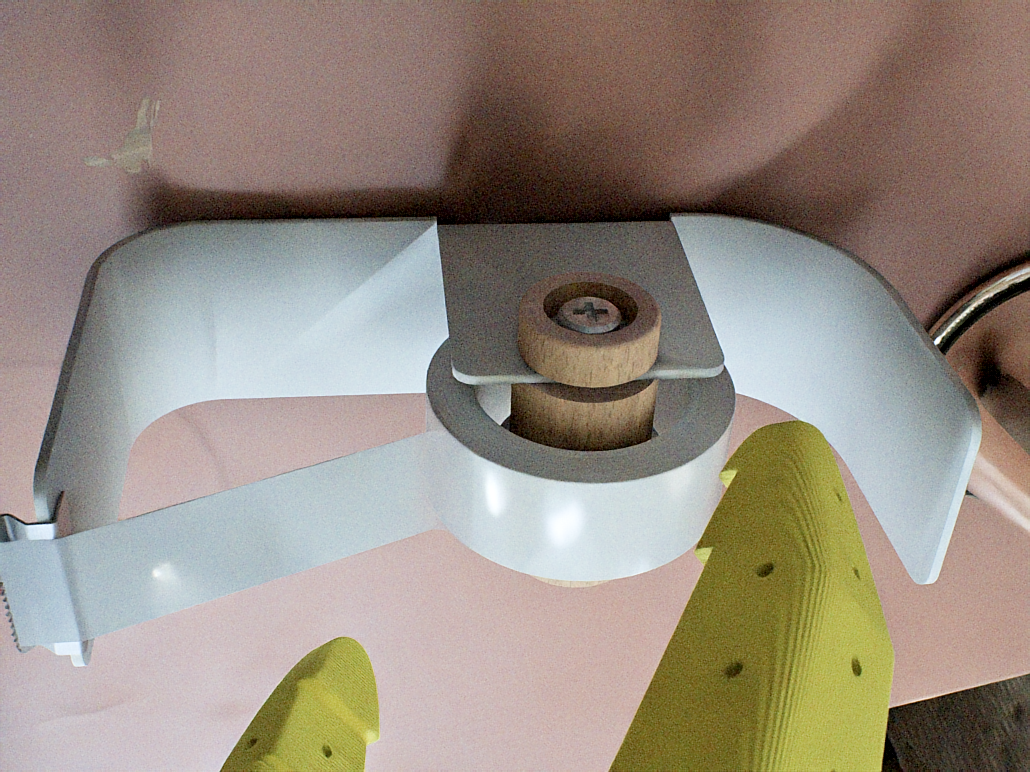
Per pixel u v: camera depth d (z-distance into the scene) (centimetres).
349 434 20.2
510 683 24.1
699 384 16.4
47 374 19.0
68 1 15.8
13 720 23.2
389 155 17.5
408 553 21.9
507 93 17.2
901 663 25.0
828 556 10.8
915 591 23.9
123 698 23.2
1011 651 25.2
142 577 14.6
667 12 16.8
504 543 15.7
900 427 17.0
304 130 17.2
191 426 19.8
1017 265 19.6
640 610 23.3
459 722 24.6
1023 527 19.3
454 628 23.1
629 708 24.9
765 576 10.7
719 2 16.8
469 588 22.5
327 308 18.5
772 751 9.5
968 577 23.8
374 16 16.4
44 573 14.1
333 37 16.5
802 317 18.7
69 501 14.6
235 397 19.3
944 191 18.8
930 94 17.9
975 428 15.2
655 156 18.0
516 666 23.8
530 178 18.0
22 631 14.6
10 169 17.0
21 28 16.0
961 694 156.7
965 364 19.8
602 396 15.3
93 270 16.6
